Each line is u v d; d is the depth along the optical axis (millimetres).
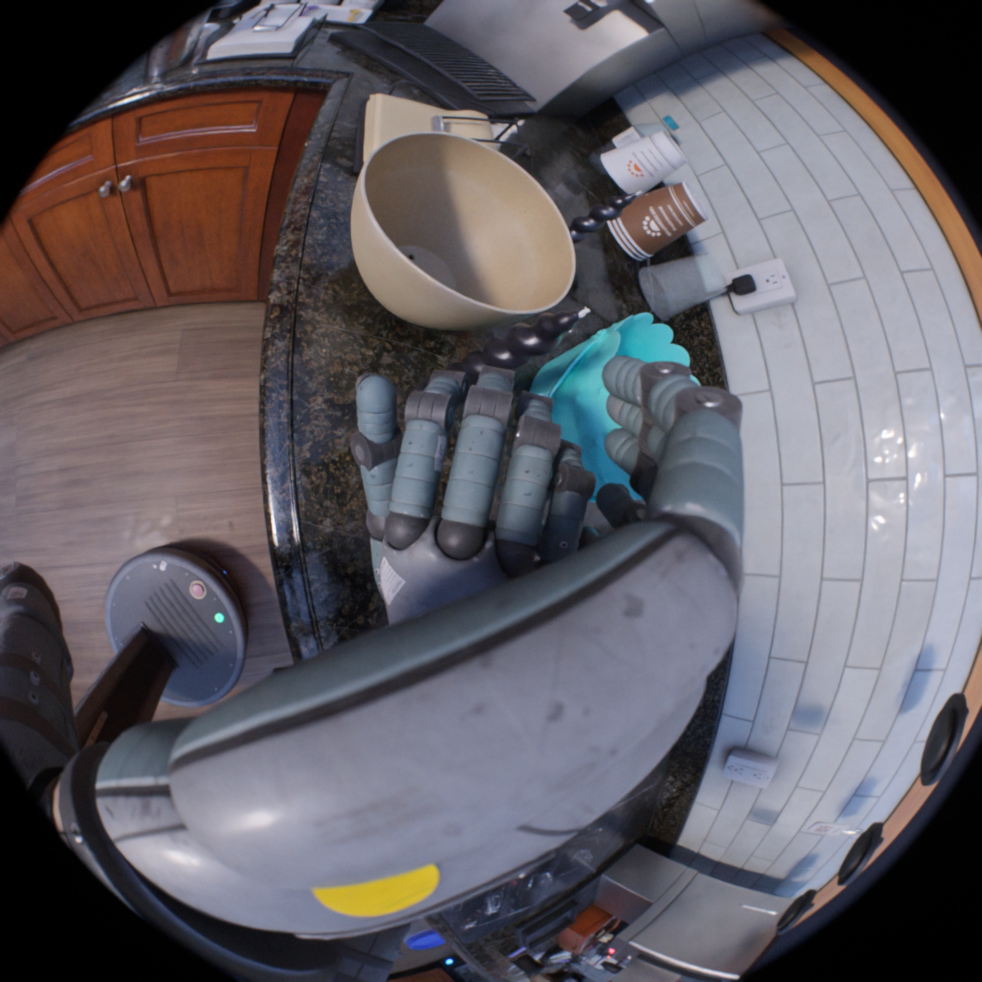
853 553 336
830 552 371
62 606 472
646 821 579
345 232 259
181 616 626
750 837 360
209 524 855
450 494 125
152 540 735
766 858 292
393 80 268
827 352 345
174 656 595
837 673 330
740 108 272
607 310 472
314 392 250
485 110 347
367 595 269
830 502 372
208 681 641
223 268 644
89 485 594
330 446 257
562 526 135
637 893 370
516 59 314
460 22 239
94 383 590
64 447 522
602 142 563
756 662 470
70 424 536
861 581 320
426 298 196
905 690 197
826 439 371
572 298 428
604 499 135
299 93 240
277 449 239
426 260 302
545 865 375
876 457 299
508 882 328
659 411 69
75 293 359
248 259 644
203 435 850
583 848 432
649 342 357
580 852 428
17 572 65
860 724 259
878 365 272
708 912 221
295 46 155
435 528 130
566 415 319
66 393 513
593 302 454
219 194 396
